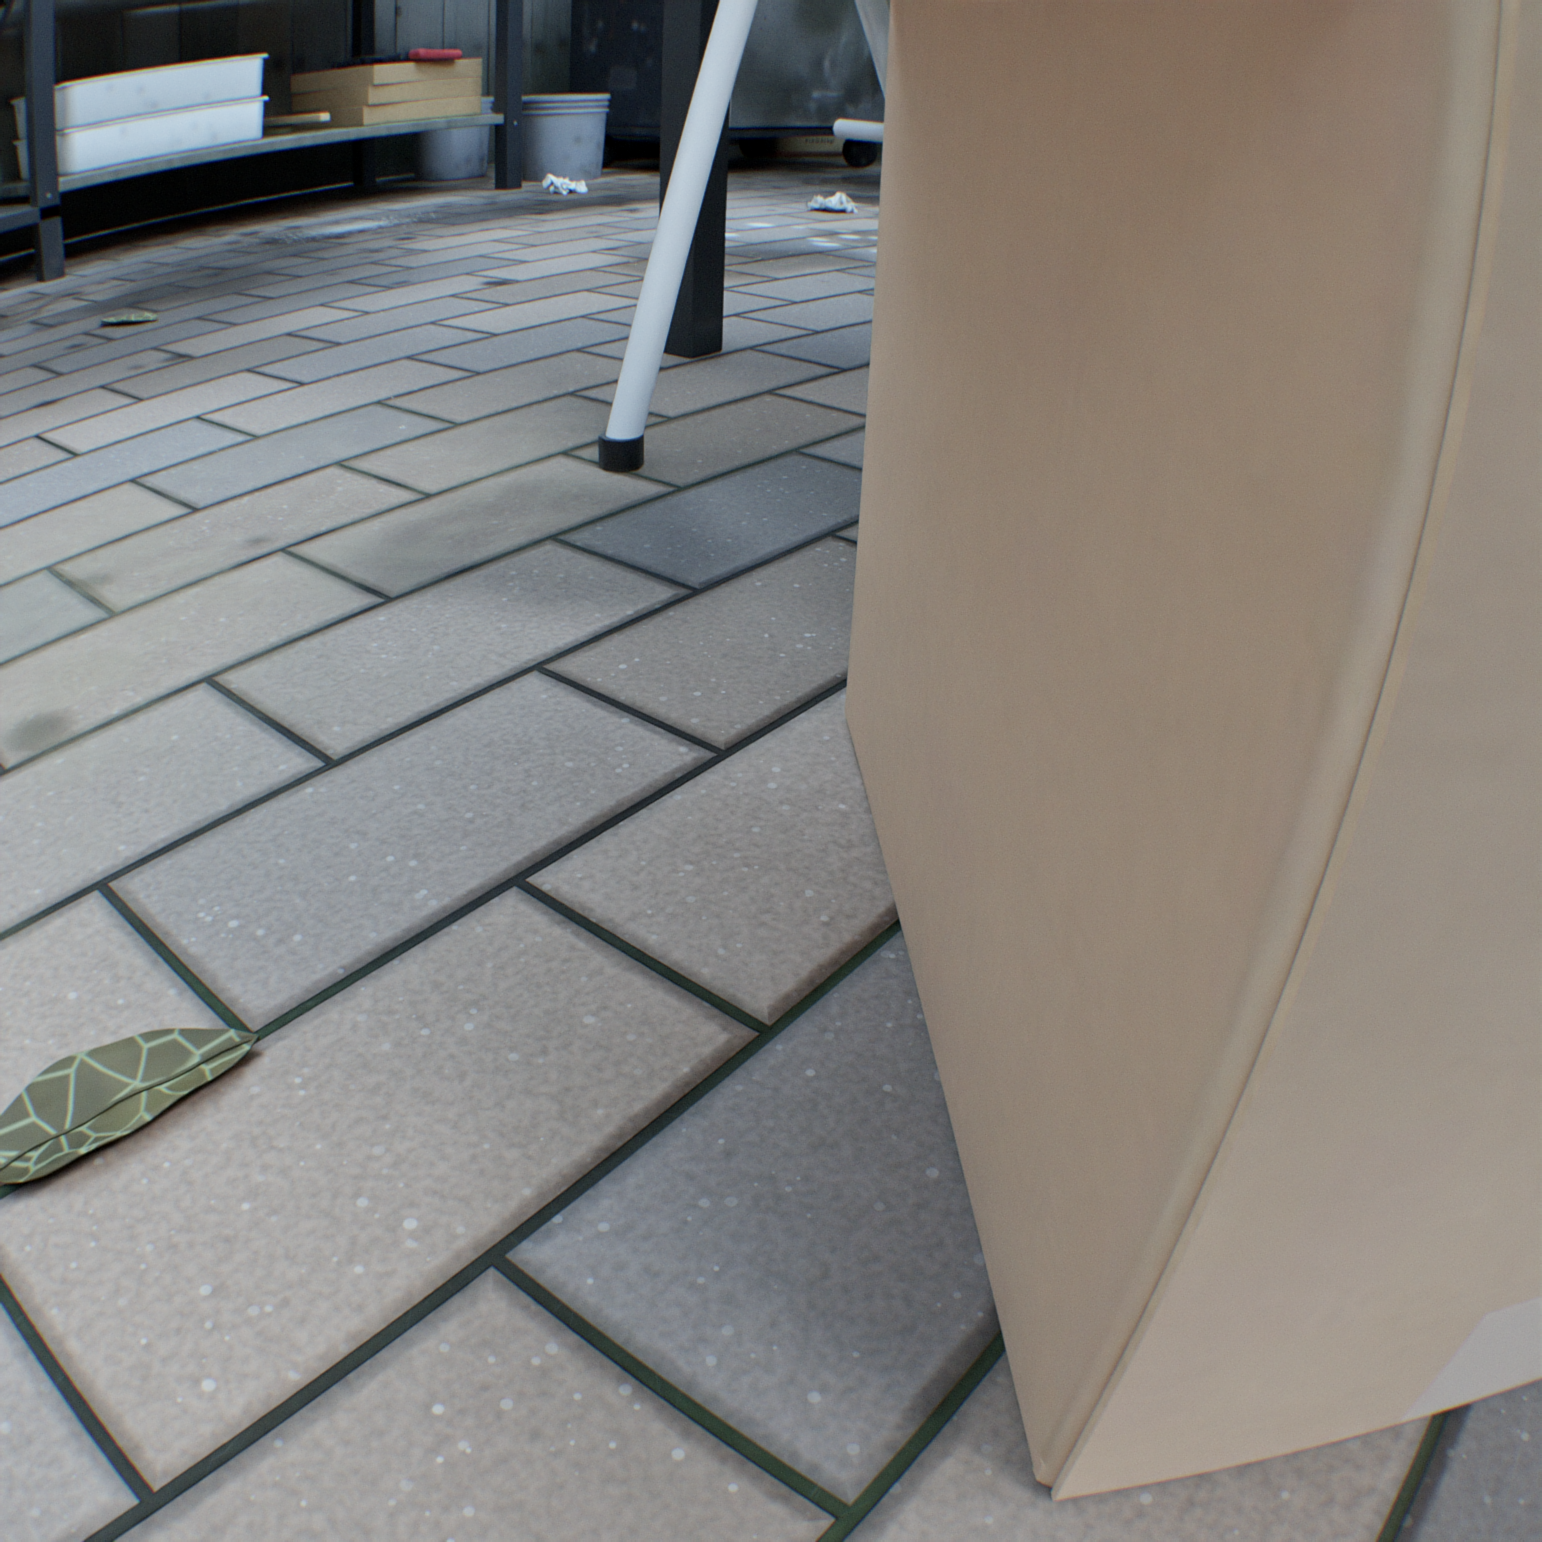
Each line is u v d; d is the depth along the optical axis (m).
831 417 0.833
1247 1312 0.178
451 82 2.101
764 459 0.747
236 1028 0.322
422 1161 0.288
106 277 1.538
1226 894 0.152
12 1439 0.202
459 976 0.347
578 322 1.090
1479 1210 0.172
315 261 1.487
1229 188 0.138
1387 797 0.123
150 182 2.144
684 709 0.482
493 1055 0.321
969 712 0.287
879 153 3.354
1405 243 0.101
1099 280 0.188
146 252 1.746
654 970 0.354
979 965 0.278
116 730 0.455
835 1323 0.254
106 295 1.389
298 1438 0.218
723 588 0.580
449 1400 0.231
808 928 0.372
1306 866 0.133
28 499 0.697
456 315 1.126
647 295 0.686
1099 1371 0.191
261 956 0.348
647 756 0.452
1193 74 0.143
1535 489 0.104
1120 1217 0.185
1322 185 0.115
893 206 0.354
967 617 0.287
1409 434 0.107
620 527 0.643
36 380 0.991
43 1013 0.318
